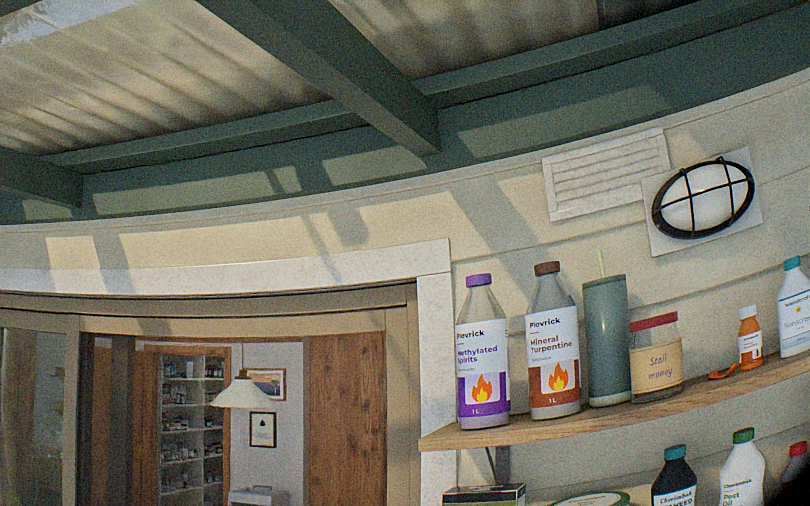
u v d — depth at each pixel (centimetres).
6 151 133.8
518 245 99.2
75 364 138.7
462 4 91.4
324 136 125.5
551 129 102.4
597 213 94.5
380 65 90.9
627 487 66.9
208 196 132.4
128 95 122.2
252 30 65.6
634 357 68.3
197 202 133.0
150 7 89.6
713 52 91.2
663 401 59.9
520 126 105.8
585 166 99.1
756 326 62.4
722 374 64.7
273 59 109.4
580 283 90.5
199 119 131.7
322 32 74.3
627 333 75.1
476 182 110.1
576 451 75.2
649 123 96.2
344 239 117.4
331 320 115.5
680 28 91.0
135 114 128.2
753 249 75.4
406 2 90.0
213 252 130.2
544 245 97.8
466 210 108.1
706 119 91.3
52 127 135.8
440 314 99.7
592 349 76.4
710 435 63.5
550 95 105.3
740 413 62.5
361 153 119.6
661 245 83.8
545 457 77.3
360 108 87.4
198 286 126.5
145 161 142.3
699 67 91.7
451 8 94.8
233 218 132.7
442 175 113.1
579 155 100.1
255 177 128.9
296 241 122.2
